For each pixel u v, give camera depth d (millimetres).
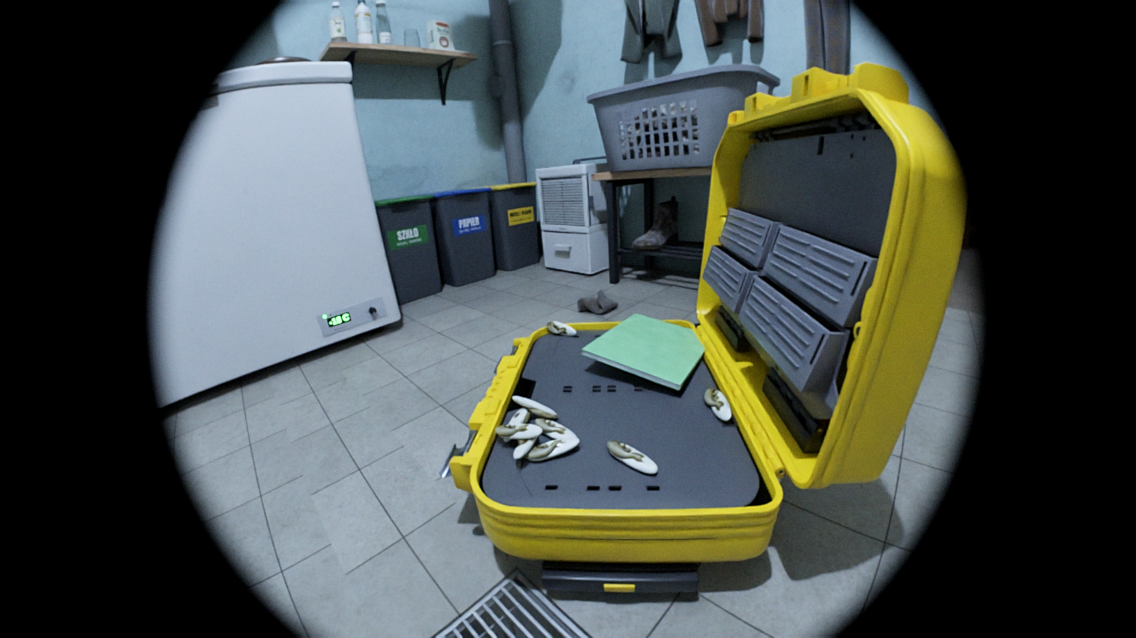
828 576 382
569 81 1759
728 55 1233
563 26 1672
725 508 342
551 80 1834
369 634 364
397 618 386
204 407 845
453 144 1908
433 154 1842
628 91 1147
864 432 295
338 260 1060
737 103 974
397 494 575
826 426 411
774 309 413
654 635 357
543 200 1751
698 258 1270
